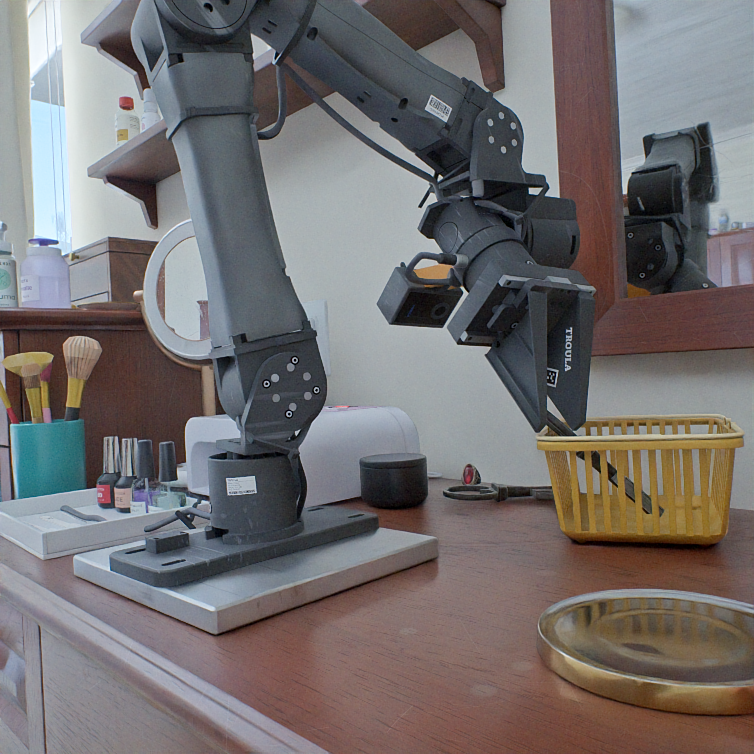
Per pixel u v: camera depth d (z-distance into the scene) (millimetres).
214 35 448
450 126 557
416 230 900
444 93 553
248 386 469
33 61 3358
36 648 507
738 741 245
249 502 468
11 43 1527
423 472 689
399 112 552
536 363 501
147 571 417
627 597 373
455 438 865
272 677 315
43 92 3717
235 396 482
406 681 305
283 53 522
